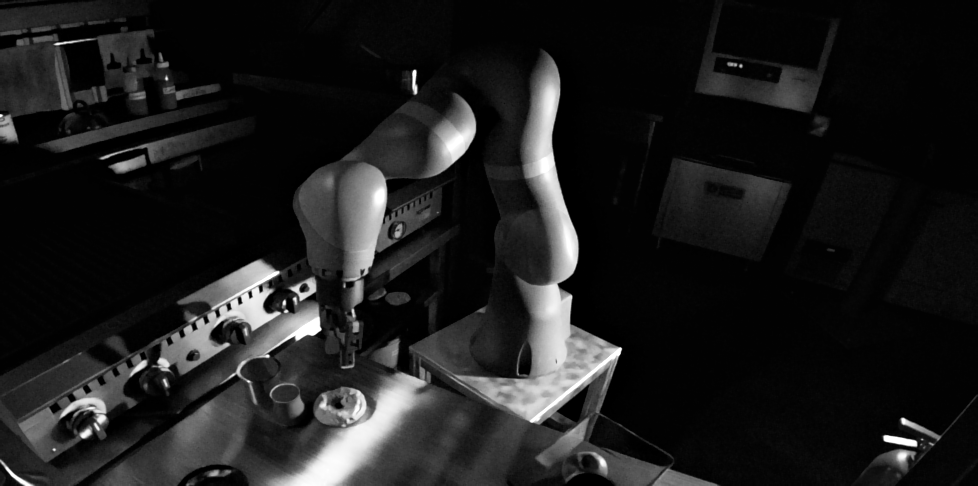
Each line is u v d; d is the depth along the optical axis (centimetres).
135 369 82.1
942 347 226.3
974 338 234.2
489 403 120.3
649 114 270.8
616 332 227.3
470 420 92.1
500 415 93.7
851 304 244.2
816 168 273.9
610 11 318.6
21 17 118.3
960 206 219.1
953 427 82.8
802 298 260.2
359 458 82.2
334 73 157.4
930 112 262.8
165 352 87.2
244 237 109.3
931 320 248.5
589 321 233.7
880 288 254.2
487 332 126.9
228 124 161.7
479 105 93.5
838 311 250.4
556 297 124.5
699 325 235.5
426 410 93.5
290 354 104.0
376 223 80.9
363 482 77.9
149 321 80.0
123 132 142.6
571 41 338.5
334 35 159.6
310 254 80.7
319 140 171.6
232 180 137.6
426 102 84.5
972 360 217.0
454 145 85.6
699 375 203.7
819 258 265.9
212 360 99.9
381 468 80.8
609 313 240.4
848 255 254.5
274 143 168.5
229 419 86.6
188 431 82.9
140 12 148.7
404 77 140.7
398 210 142.4
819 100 283.3
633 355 213.4
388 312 162.1
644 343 221.2
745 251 275.4
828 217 251.6
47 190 116.7
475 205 223.0
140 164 138.6
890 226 220.5
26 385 63.1
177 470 75.3
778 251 311.9
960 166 240.0
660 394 192.7
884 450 167.0
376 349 167.9
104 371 72.2
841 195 244.0
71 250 98.4
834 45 244.9
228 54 183.4
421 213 153.8
